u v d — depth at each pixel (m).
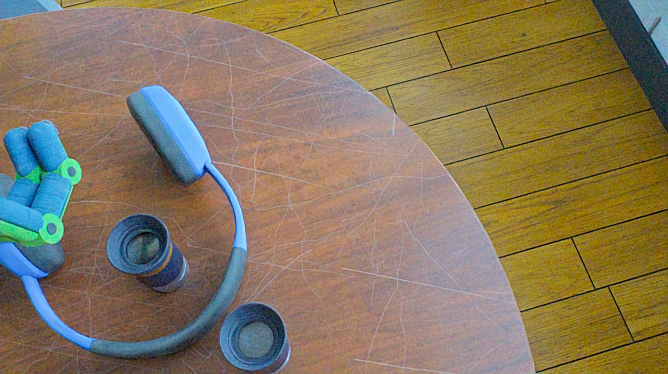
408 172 0.491
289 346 0.436
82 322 0.450
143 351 0.406
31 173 0.335
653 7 1.284
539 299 1.189
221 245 0.471
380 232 0.471
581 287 1.196
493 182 1.291
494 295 0.449
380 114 0.513
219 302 0.418
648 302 1.180
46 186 0.329
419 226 0.472
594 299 1.186
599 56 1.411
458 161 1.315
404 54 1.428
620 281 1.199
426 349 0.435
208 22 0.557
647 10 1.298
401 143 0.502
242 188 0.490
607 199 1.268
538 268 1.214
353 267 0.461
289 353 0.431
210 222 0.479
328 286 0.455
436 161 0.494
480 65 1.410
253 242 0.471
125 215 0.483
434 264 0.460
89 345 0.407
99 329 0.447
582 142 1.323
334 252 0.466
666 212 1.253
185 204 0.485
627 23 1.357
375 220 0.475
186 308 0.452
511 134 1.336
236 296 0.454
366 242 0.468
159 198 0.488
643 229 1.240
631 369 1.132
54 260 0.430
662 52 1.289
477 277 0.455
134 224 0.413
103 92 0.530
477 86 1.388
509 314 0.443
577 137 1.328
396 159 0.496
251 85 0.529
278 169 0.495
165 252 0.397
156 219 0.406
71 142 0.511
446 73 1.404
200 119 0.516
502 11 1.470
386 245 0.467
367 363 0.432
